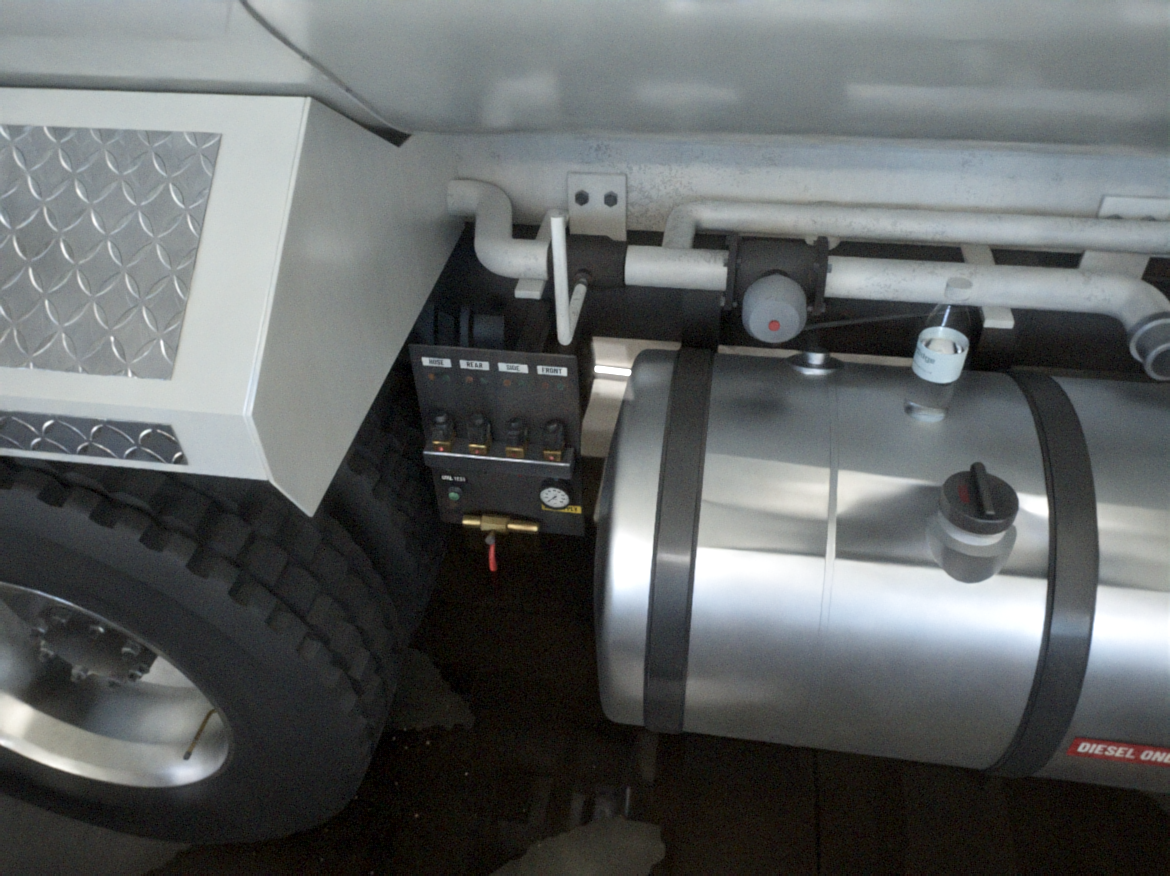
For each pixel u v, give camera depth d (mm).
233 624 1284
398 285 1347
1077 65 786
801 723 1348
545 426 1464
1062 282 1279
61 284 1008
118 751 1744
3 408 1006
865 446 1293
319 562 1417
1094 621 1195
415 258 1410
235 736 1515
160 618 1279
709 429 1328
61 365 987
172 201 1014
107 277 1003
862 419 1324
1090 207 1454
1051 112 918
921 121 982
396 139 1462
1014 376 1423
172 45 903
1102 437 1279
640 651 1313
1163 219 1434
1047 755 1290
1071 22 705
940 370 1248
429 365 1456
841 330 1709
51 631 1582
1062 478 1236
